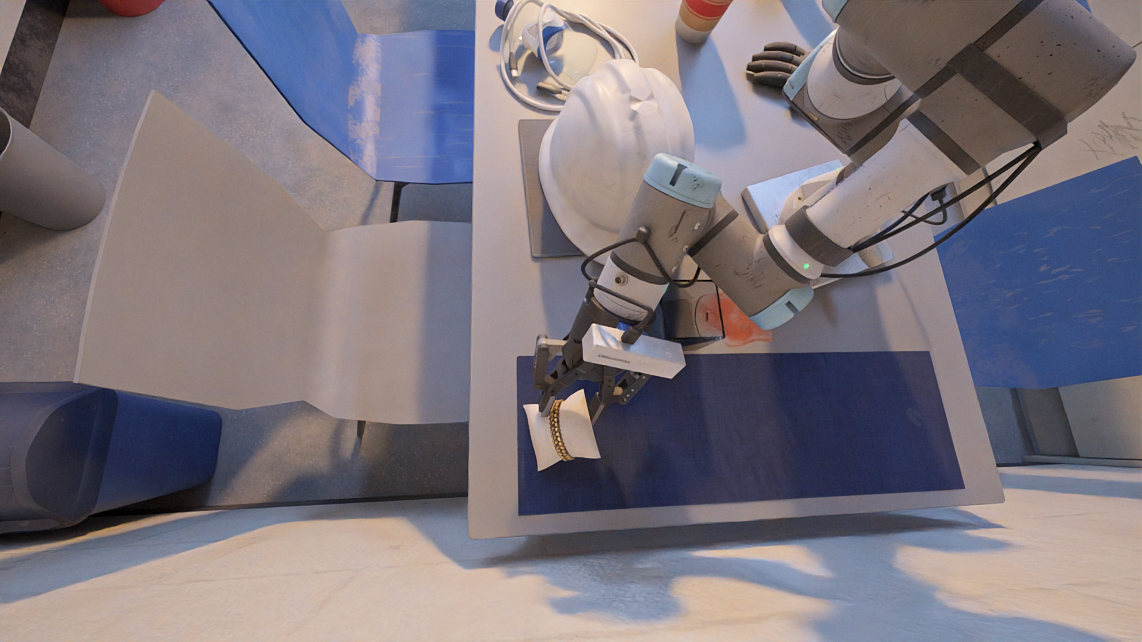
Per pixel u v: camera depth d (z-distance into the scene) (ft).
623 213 1.741
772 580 1.362
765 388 1.863
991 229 2.796
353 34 3.002
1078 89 0.781
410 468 3.802
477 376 1.716
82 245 3.907
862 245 1.180
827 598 1.206
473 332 1.758
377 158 2.949
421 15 5.056
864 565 1.473
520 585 1.400
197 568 1.724
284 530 2.415
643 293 1.216
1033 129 0.827
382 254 2.768
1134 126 3.795
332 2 2.770
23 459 2.083
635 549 1.775
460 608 1.229
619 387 1.604
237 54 4.606
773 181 2.082
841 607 1.144
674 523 1.674
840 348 1.966
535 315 1.812
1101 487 2.853
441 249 2.795
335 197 4.346
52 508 2.208
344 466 3.736
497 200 1.924
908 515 2.225
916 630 1.003
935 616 1.071
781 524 2.128
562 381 1.456
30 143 3.357
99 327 1.400
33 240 3.862
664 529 2.112
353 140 2.857
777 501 1.749
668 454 1.735
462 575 1.521
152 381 1.557
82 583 1.581
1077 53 0.772
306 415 3.798
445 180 2.910
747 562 1.552
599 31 2.215
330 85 2.702
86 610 1.313
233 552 1.961
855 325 2.007
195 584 1.525
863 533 1.898
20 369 3.594
